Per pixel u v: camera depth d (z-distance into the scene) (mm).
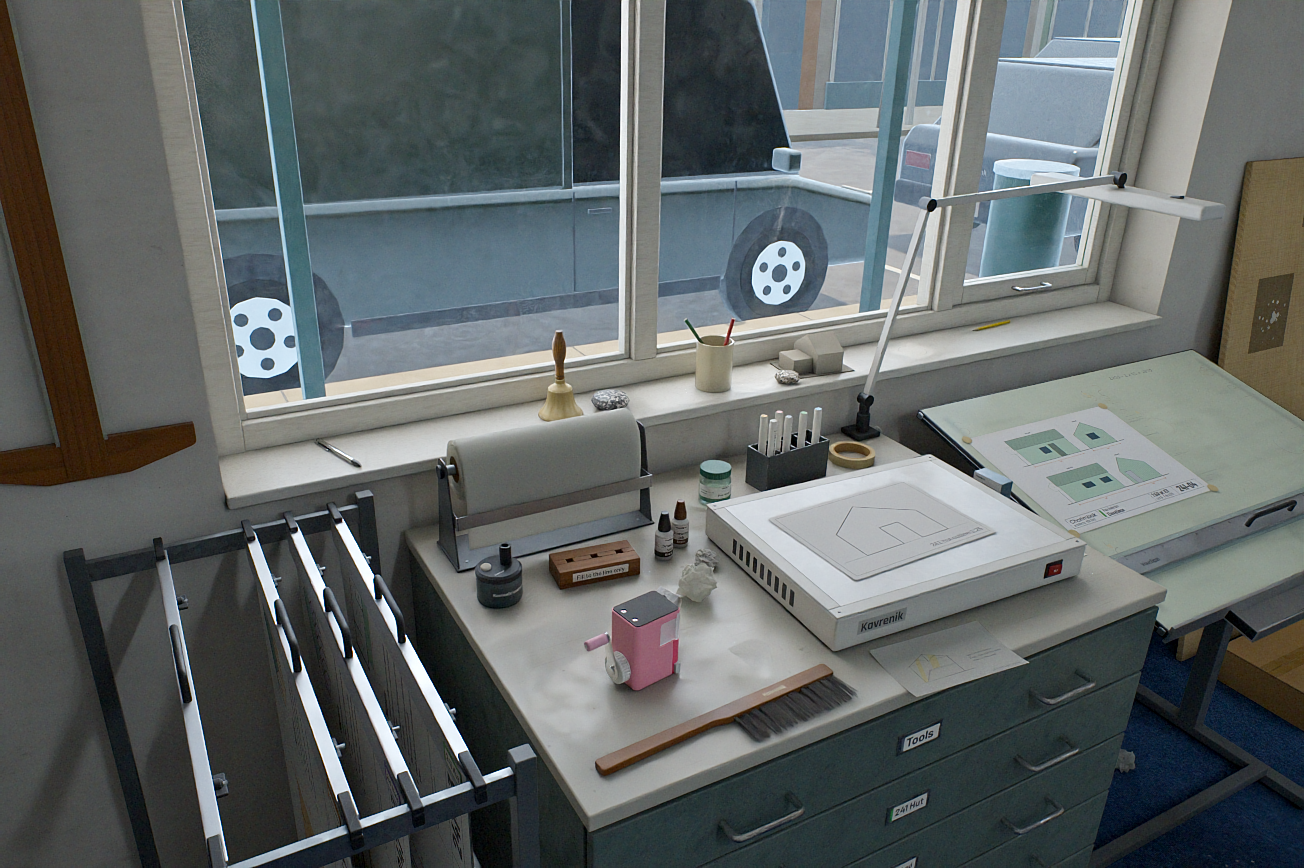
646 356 1935
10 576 1374
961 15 2072
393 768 1021
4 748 1458
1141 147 2431
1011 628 1419
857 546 1498
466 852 1098
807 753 1227
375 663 1412
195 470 1446
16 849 1524
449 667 1542
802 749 1225
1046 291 2479
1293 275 2627
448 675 1559
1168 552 1777
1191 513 1905
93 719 1509
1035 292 2465
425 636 1657
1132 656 1554
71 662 1460
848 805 1315
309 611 1452
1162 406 2218
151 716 1553
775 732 1198
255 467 1562
